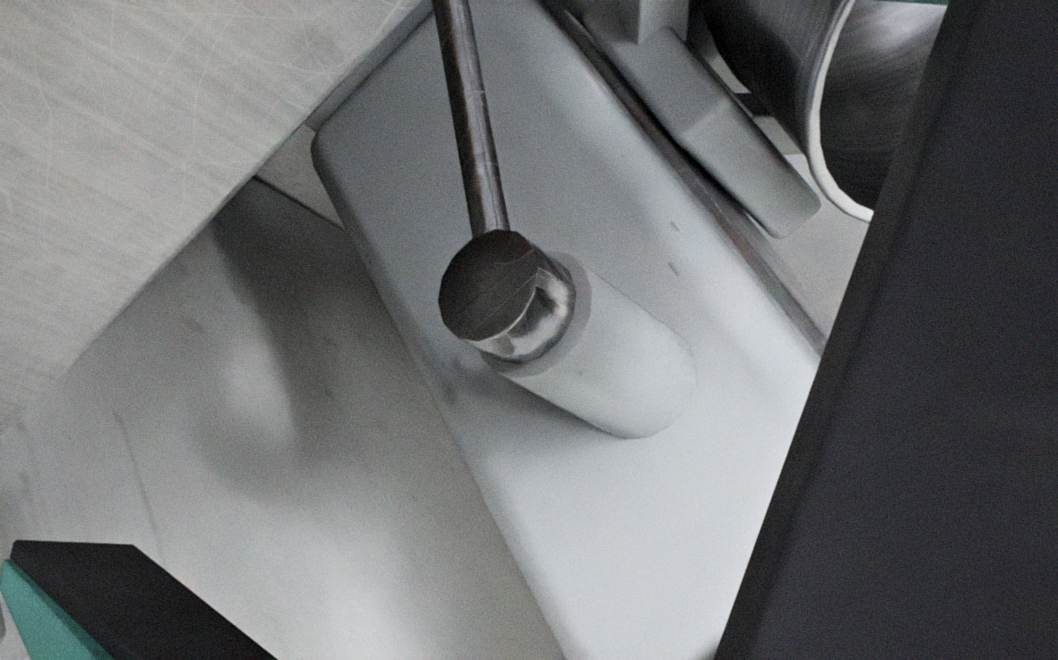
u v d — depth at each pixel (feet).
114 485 1.667
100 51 0.896
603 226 1.675
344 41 0.965
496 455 1.689
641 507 1.525
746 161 1.853
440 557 2.294
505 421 1.695
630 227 1.646
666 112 1.799
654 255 1.610
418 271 1.875
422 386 2.822
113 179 0.990
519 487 1.651
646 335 1.426
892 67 2.163
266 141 1.015
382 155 1.995
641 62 1.852
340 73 0.988
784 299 1.637
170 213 1.039
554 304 1.297
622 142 1.714
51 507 1.536
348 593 1.950
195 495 1.802
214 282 2.340
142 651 0.299
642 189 1.661
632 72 1.859
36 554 0.344
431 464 2.557
